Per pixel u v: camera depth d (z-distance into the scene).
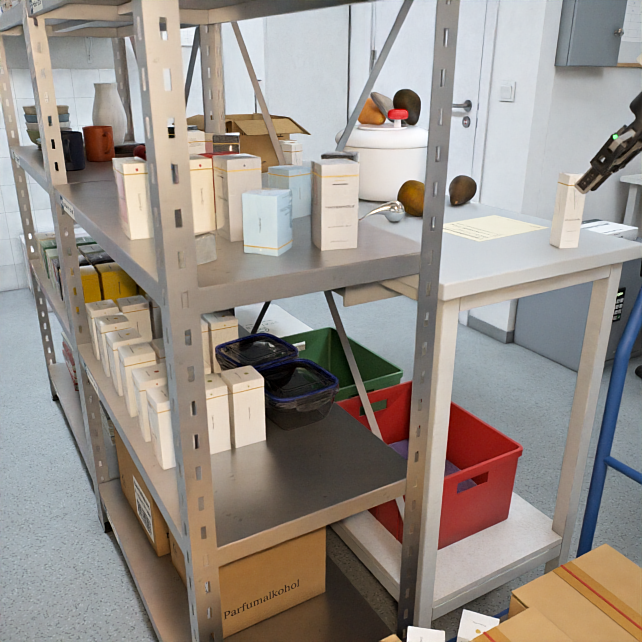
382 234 1.036
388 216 1.366
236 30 1.432
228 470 1.109
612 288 1.247
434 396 1.097
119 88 2.277
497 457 1.412
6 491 1.957
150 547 1.531
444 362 1.074
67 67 3.502
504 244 1.214
